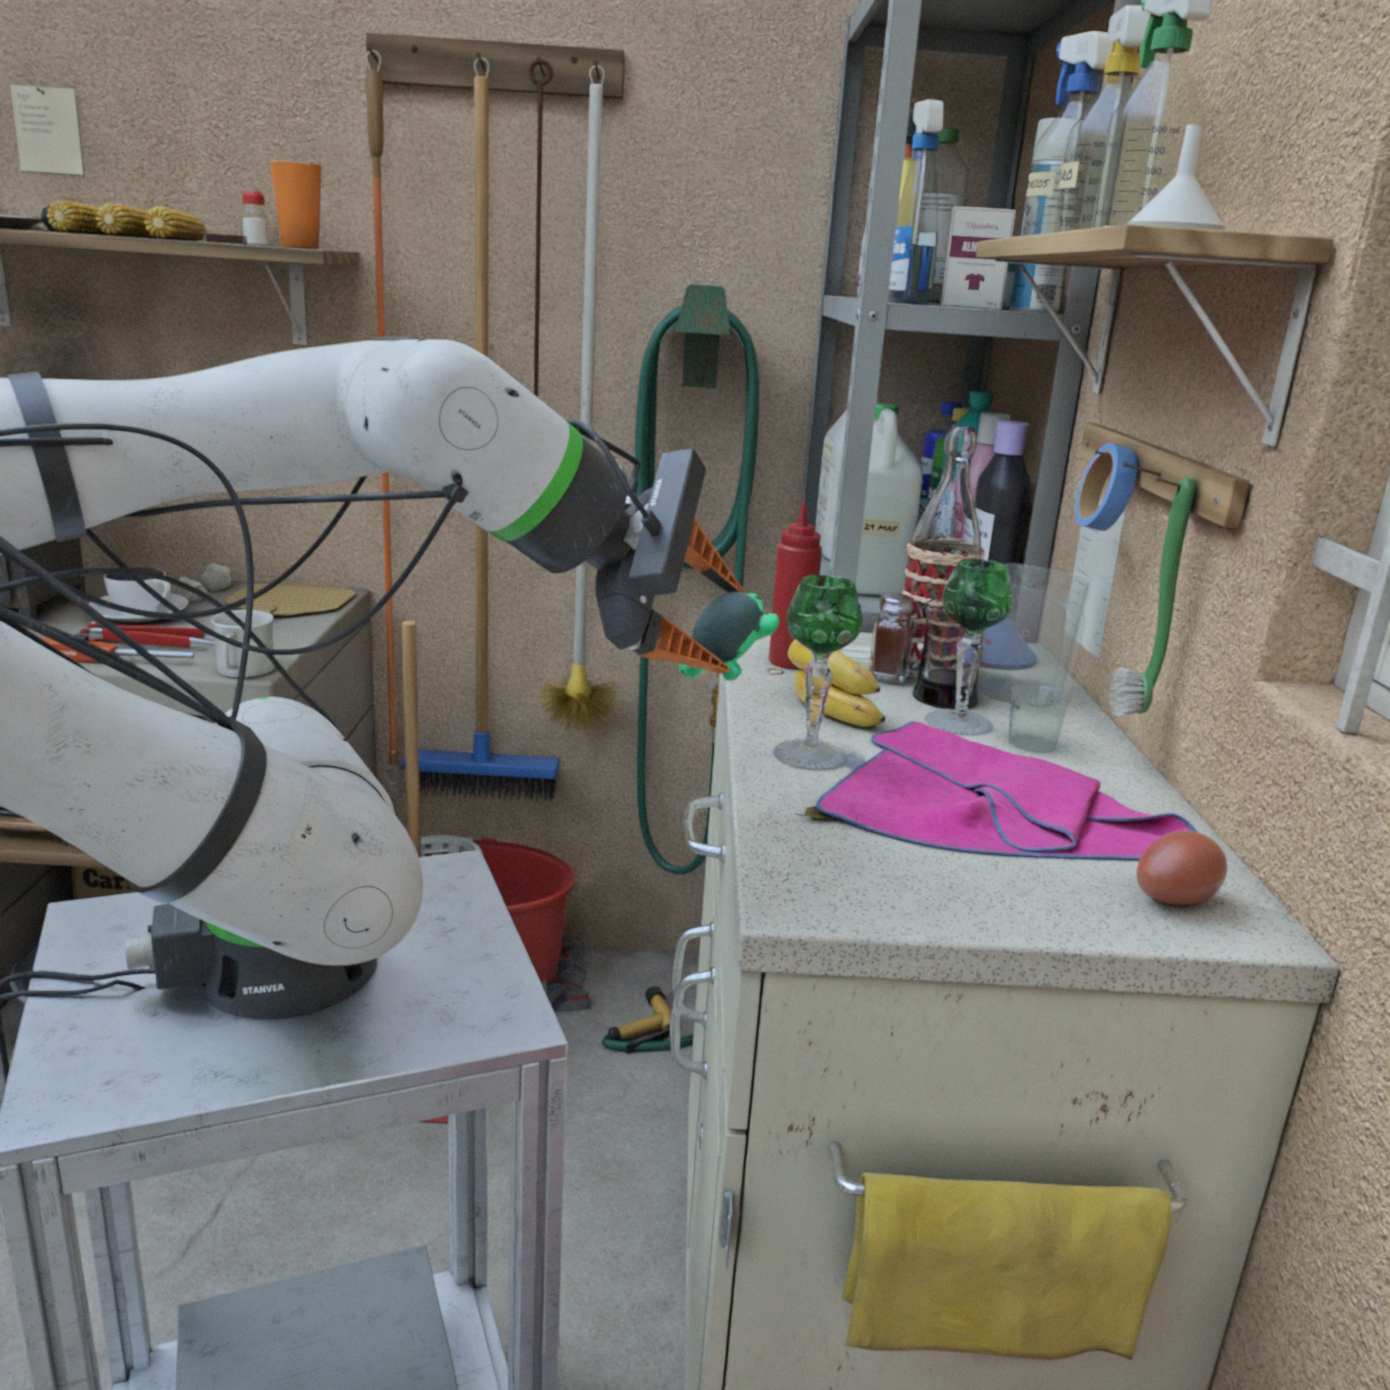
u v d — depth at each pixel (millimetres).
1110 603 1380
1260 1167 940
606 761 2307
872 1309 904
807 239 1976
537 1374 1111
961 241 1522
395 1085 933
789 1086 915
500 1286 1623
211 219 1971
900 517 1674
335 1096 915
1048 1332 911
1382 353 931
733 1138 935
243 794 743
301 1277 1319
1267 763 995
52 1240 866
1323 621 1007
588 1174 1833
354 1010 1005
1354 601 1001
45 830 1848
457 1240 1417
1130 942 880
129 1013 982
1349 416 948
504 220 1969
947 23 1805
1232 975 869
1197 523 1159
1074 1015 891
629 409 2074
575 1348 1537
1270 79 1062
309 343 2039
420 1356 1234
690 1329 1314
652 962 2406
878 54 1881
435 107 1911
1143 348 1325
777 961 867
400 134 1925
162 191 1956
